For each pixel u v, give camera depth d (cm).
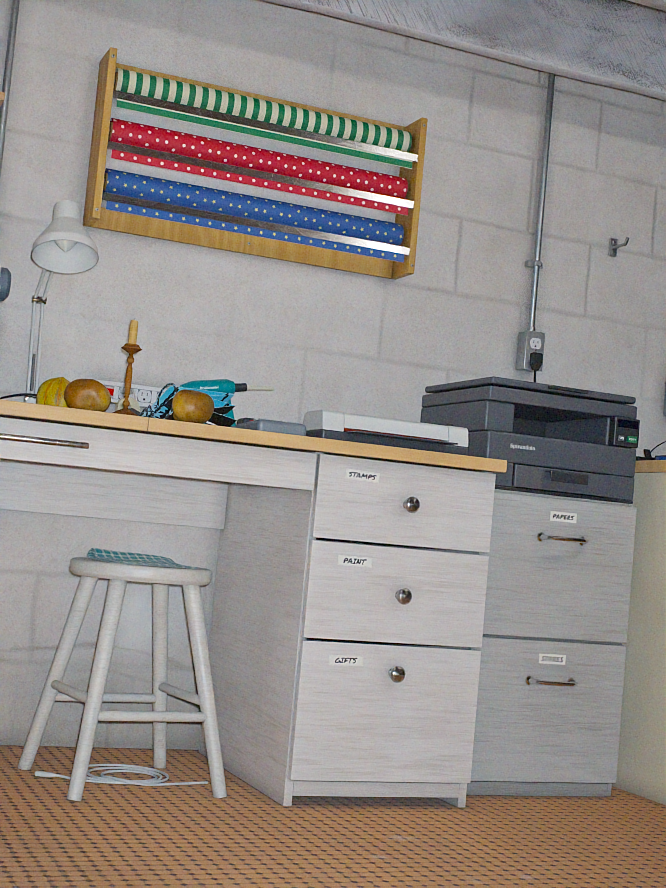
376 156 334.2
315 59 340.1
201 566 324.7
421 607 276.9
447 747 278.3
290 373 335.0
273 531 288.5
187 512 317.0
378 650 272.9
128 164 320.7
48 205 313.0
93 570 265.4
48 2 314.4
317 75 340.2
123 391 312.4
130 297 319.9
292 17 338.0
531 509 301.9
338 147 330.3
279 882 208.1
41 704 279.0
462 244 354.8
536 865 235.0
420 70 351.5
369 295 344.0
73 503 306.8
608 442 314.7
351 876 215.8
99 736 314.0
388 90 347.7
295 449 269.4
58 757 296.4
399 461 277.9
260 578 292.9
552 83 363.4
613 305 372.4
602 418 317.3
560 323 365.7
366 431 288.6
